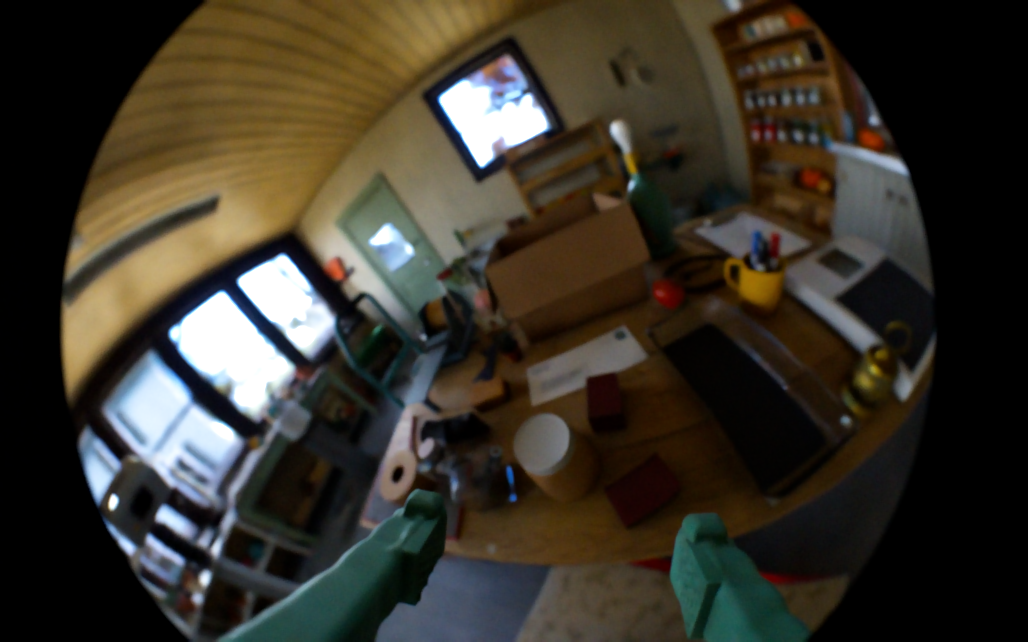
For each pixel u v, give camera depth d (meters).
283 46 0.384
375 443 1.991
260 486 1.066
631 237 0.358
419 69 1.278
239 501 0.863
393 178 2.087
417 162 1.979
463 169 2.010
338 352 2.768
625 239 0.363
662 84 1.209
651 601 0.176
